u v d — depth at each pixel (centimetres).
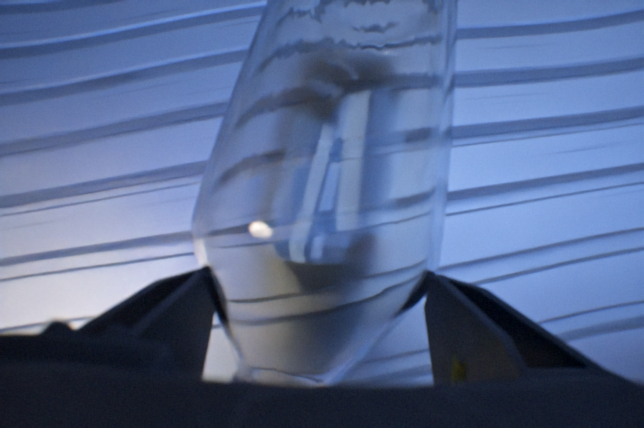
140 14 17.1
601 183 15.6
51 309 12.9
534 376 5.8
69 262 14.6
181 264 13.4
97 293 13.1
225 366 12.4
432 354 8.9
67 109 15.5
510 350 5.3
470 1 17.3
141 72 16.5
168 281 8.2
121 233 13.8
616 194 14.2
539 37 16.6
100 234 13.7
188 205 14.1
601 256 13.5
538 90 15.7
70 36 16.8
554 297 13.0
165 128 15.1
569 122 16.0
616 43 16.5
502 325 7.6
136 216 14.0
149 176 14.9
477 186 14.3
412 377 12.3
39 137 15.2
